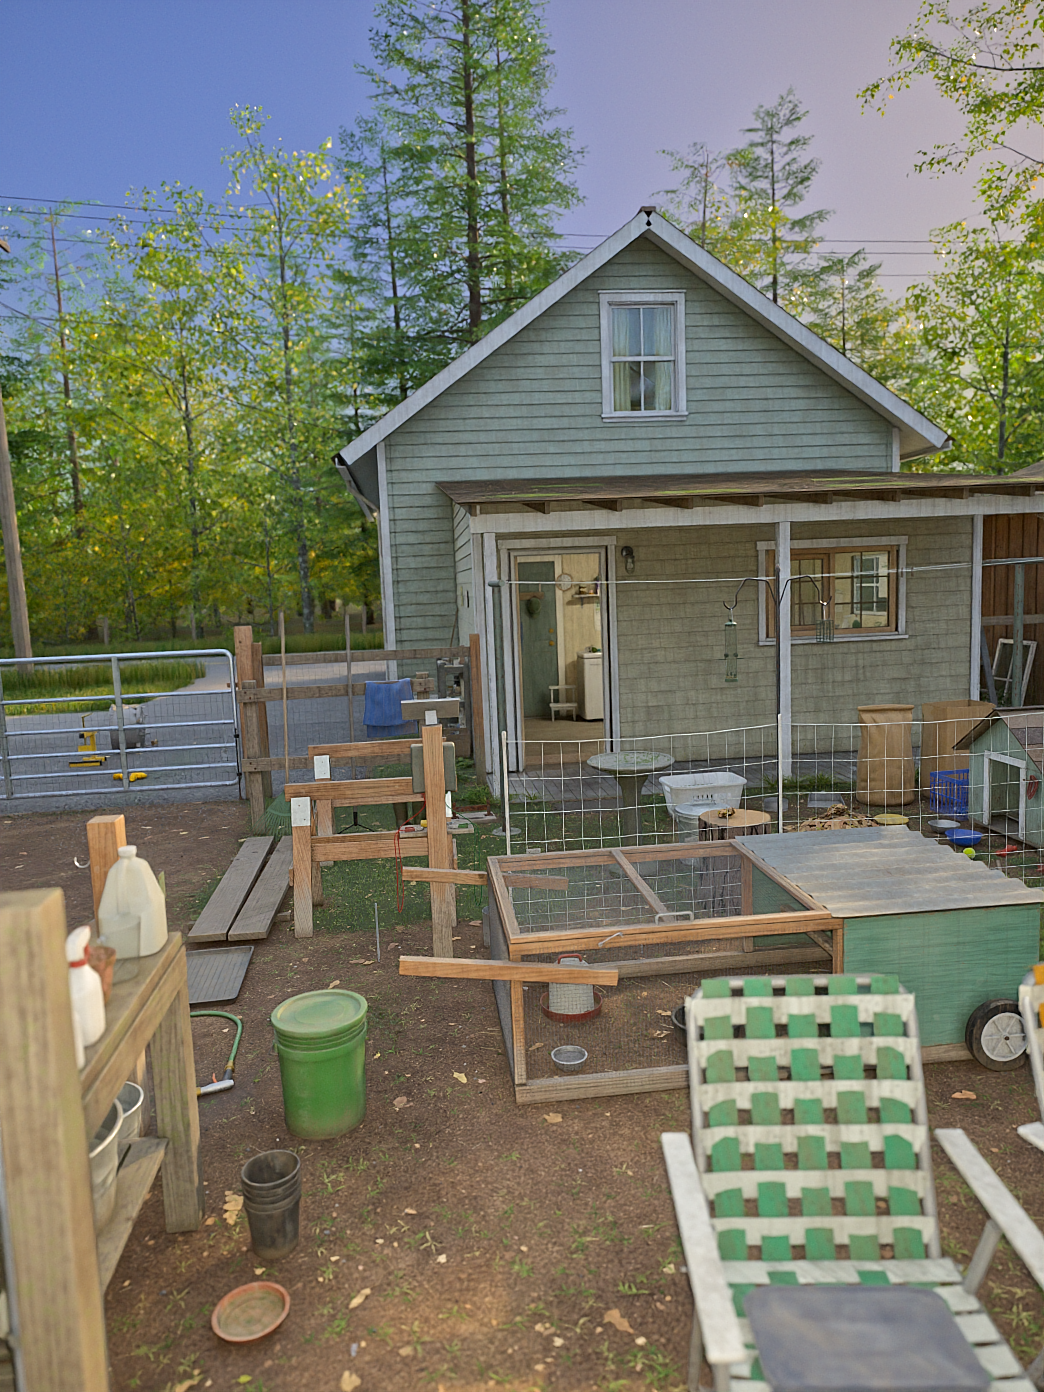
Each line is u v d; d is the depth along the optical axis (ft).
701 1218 5.340
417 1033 11.961
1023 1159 8.983
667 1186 8.773
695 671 28.478
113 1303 7.633
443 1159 9.322
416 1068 11.096
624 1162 9.155
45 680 60.676
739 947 14.290
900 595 28.844
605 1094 10.314
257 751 21.951
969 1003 10.625
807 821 20.326
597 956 14.163
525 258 100.383
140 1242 8.331
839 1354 5.127
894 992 6.201
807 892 11.188
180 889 18.273
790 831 20.481
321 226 107.965
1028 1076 10.418
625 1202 8.573
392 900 17.068
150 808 25.444
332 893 17.608
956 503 24.694
